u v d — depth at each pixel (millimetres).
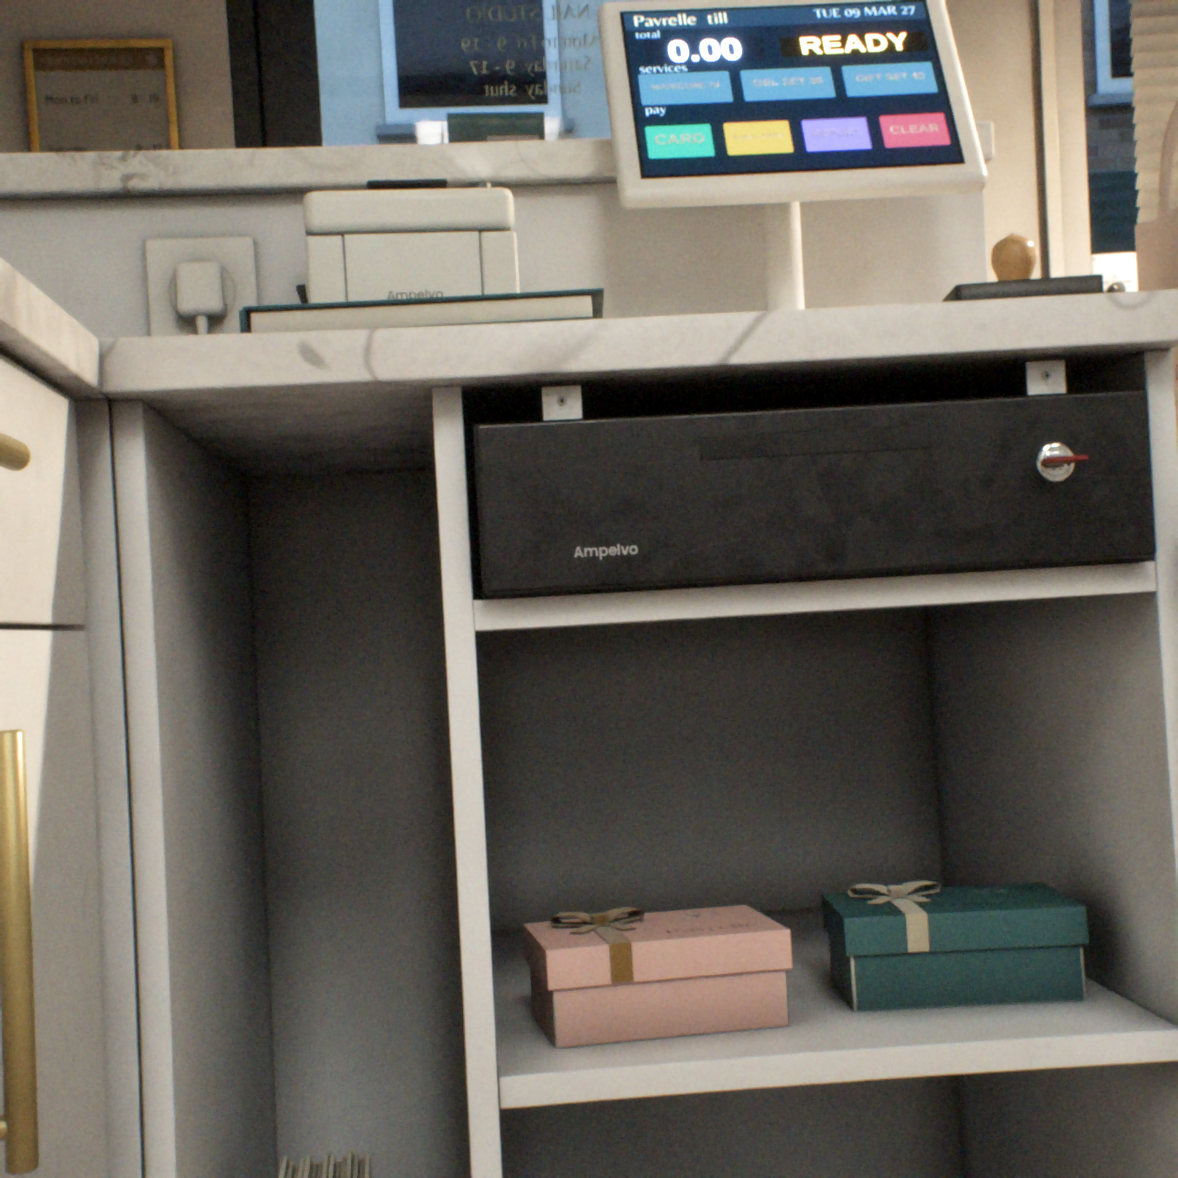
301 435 1380
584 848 1730
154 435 1181
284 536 1713
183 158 1501
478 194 1323
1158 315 1158
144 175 1499
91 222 1514
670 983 1234
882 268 1567
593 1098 1158
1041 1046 1182
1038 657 1433
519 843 1726
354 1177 1349
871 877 1752
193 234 1521
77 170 1494
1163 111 3456
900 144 1412
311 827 1710
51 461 1025
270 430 1338
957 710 1669
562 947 1225
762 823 1745
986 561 1159
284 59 3288
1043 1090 1490
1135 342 1158
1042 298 1152
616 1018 1227
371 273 1311
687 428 1145
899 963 1280
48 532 1007
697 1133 1734
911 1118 1751
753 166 1396
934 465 1157
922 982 1280
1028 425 1163
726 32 1468
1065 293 1187
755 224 1559
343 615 1716
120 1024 1128
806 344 1140
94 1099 1061
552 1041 1231
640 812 1735
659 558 1142
